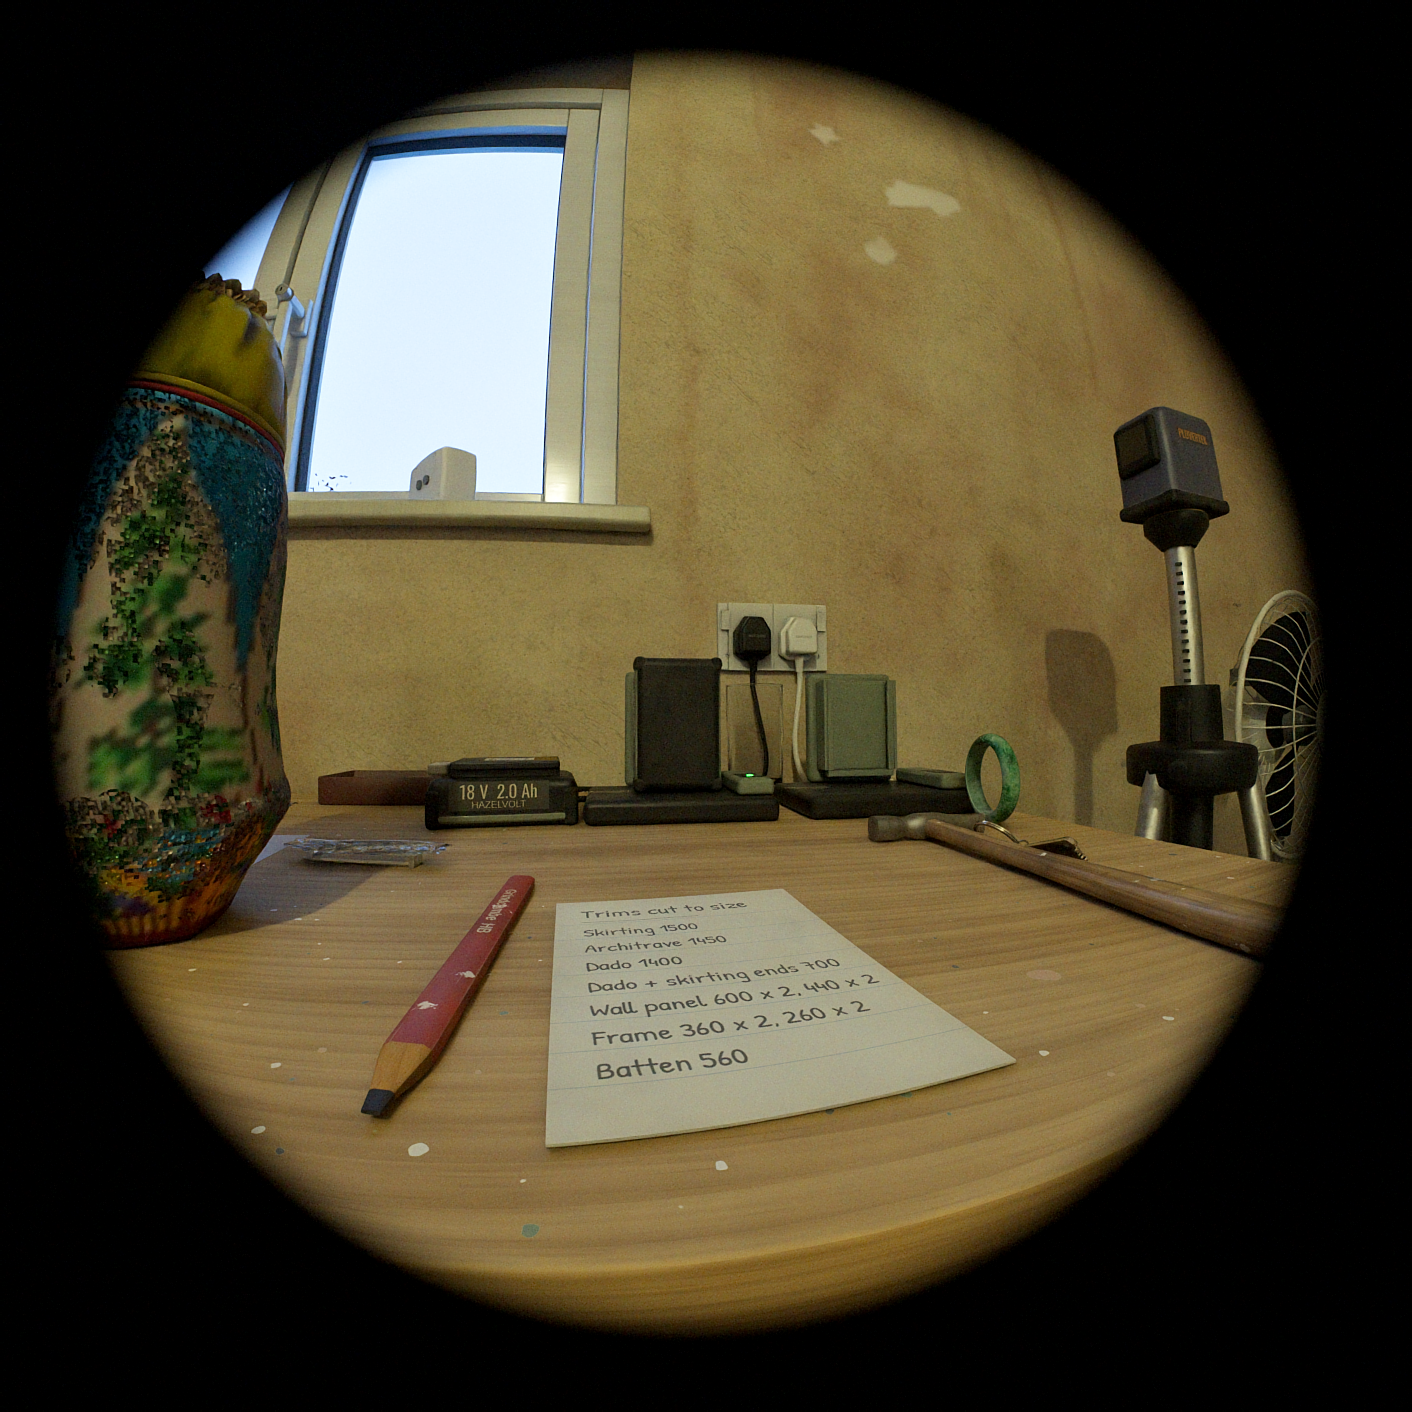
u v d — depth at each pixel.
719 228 0.744
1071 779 0.774
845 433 0.751
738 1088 0.113
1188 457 0.442
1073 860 0.243
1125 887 0.206
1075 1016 0.135
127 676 0.151
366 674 0.649
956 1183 0.083
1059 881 0.245
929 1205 0.079
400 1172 0.086
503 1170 0.089
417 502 0.634
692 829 0.419
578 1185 0.087
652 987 0.163
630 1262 0.071
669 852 0.344
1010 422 0.792
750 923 0.217
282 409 0.217
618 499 0.703
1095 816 0.777
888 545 0.751
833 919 0.224
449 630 0.666
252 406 0.192
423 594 0.663
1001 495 0.782
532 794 0.430
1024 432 0.795
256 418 0.195
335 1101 0.103
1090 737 0.782
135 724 0.152
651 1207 0.082
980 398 0.787
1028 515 0.787
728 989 0.162
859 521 0.747
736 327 0.738
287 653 0.637
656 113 0.744
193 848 0.164
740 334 0.738
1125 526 0.814
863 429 0.756
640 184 0.732
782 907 0.235
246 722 0.191
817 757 0.551
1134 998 0.140
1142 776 0.460
